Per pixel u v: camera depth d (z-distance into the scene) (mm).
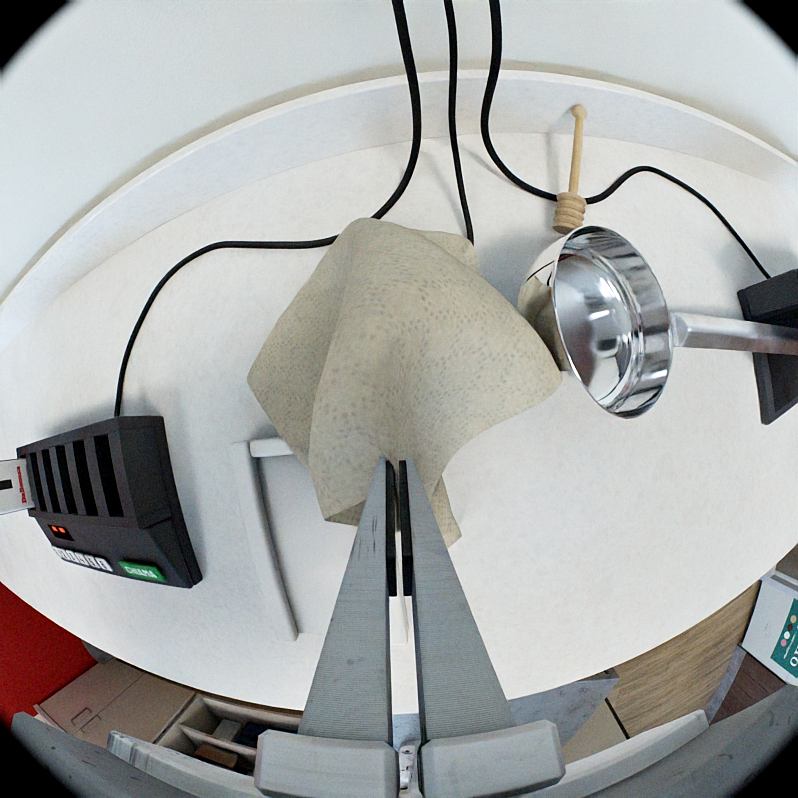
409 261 108
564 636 188
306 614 188
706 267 185
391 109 166
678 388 187
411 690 194
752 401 180
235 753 724
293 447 179
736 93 94
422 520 72
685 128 150
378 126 182
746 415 180
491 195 198
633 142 191
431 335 106
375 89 146
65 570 222
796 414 172
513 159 198
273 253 207
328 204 206
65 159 108
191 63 99
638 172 191
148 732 605
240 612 204
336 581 187
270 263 207
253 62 119
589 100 150
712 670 933
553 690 313
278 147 180
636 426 189
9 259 147
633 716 972
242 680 203
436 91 153
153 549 172
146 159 162
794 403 164
